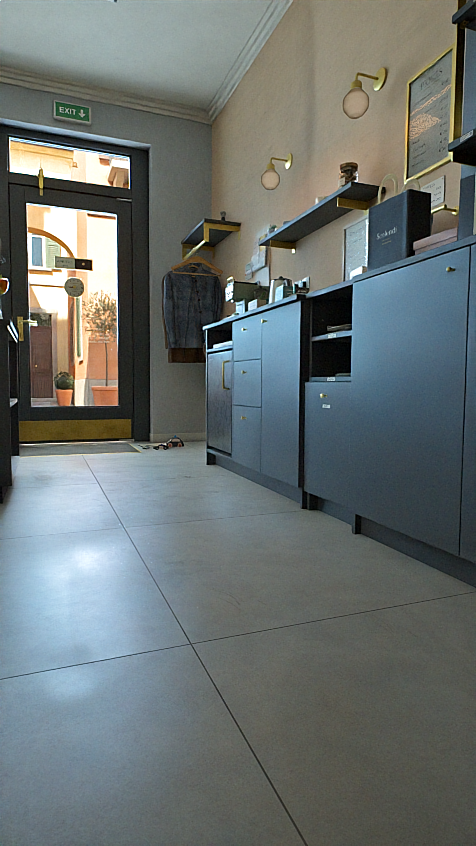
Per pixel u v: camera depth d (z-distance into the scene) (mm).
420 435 1450
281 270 3332
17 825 610
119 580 1369
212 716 811
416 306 1455
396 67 2236
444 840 593
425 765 709
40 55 3773
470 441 1282
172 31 3507
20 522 1937
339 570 1452
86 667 949
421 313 1437
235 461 2847
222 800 648
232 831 603
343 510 1969
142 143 4393
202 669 944
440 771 699
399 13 2211
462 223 1367
